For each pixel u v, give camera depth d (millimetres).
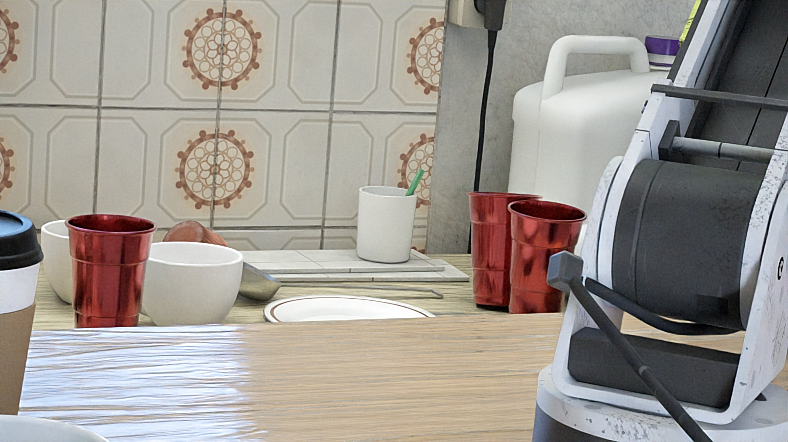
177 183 2293
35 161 2212
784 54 768
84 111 2224
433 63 2405
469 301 2186
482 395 992
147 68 2246
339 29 2340
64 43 2198
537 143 2328
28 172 2212
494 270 2135
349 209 2400
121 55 2229
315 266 2242
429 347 1082
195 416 915
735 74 764
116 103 2239
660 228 649
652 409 631
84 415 902
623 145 2278
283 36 2311
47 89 2200
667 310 662
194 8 2255
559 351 645
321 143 2363
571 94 2296
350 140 2379
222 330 1083
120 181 2262
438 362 1051
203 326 1088
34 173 2215
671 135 697
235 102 2303
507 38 2455
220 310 1932
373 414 942
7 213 829
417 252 2372
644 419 625
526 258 2068
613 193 660
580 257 654
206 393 955
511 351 1088
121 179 2262
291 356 1039
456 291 2232
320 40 2333
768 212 639
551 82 2308
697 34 739
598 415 628
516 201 2110
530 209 2124
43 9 2179
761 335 632
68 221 1822
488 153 2479
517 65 2469
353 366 1028
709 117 748
